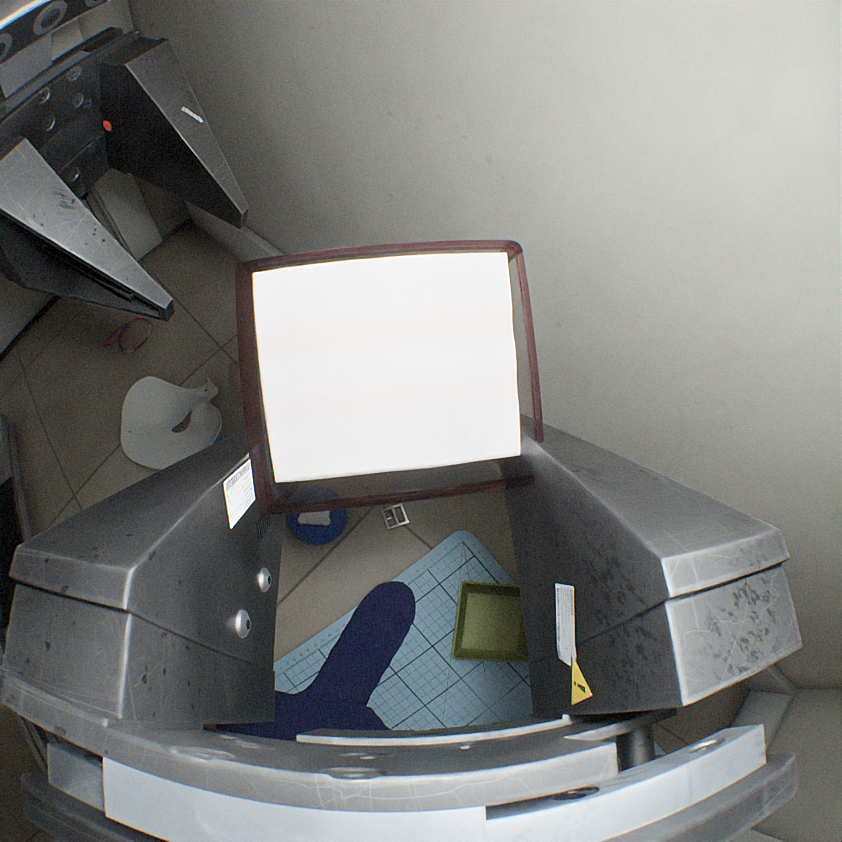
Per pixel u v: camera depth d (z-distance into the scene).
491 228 0.253
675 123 0.123
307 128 0.288
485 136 0.199
